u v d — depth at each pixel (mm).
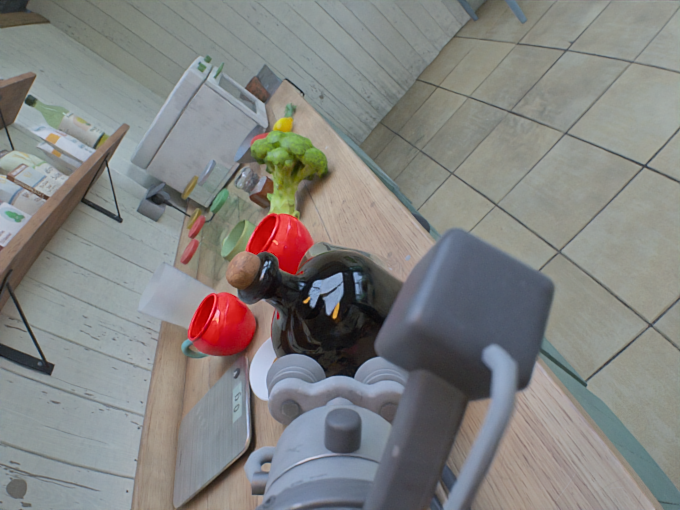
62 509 482
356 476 106
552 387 269
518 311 64
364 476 107
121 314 854
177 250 1189
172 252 1189
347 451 115
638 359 956
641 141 1227
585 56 1600
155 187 1301
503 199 1595
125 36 2144
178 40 2237
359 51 2538
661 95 1232
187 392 772
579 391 641
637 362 955
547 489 237
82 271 862
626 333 1010
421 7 2468
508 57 2035
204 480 527
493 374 55
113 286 901
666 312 956
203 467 546
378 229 535
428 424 72
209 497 530
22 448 504
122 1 2037
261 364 527
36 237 617
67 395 622
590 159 1357
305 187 821
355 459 113
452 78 2374
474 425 300
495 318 63
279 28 2345
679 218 1027
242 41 2334
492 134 1839
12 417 525
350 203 634
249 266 242
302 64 2498
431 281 64
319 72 2552
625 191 1198
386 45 2557
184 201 1515
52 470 513
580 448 235
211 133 1297
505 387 52
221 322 607
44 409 573
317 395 183
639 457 566
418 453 73
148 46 2209
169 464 638
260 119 1309
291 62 2475
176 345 872
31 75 988
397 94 2761
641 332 984
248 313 652
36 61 1498
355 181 658
